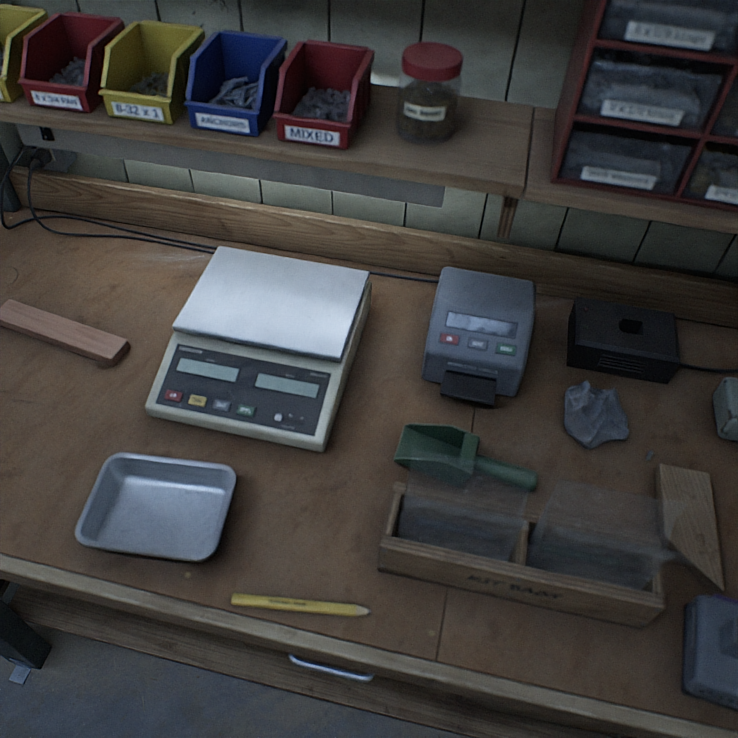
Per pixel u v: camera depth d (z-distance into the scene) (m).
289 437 0.913
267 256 1.074
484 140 0.857
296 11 0.931
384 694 1.371
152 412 0.945
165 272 1.168
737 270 1.088
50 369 1.017
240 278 1.038
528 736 1.325
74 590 0.803
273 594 0.798
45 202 1.259
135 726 1.493
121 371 1.018
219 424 0.928
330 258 1.204
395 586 0.809
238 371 0.953
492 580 0.765
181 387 0.948
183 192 1.182
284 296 1.014
